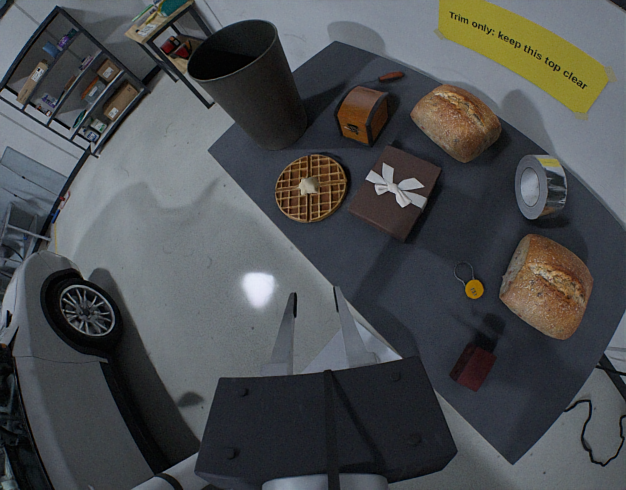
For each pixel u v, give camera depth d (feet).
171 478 0.597
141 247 5.990
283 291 4.461
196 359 4.604
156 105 8.095
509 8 0.925
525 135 1.690
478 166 1.622
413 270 1.590
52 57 5.245
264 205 2.075
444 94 1.532
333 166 1.936
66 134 7.848
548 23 0.784
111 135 8.942
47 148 7.433
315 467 0.303
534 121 1.495
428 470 0.298
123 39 7.038
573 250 1.226
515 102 1.532
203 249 5.267
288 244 4.684
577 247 1.217
